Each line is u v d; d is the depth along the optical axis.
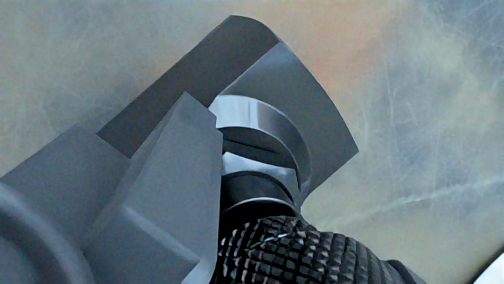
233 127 0.068
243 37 0.080
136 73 0.093
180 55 0.095
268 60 0.070
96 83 0.092
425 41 0.110
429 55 0.112
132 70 0.093
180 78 0.086
